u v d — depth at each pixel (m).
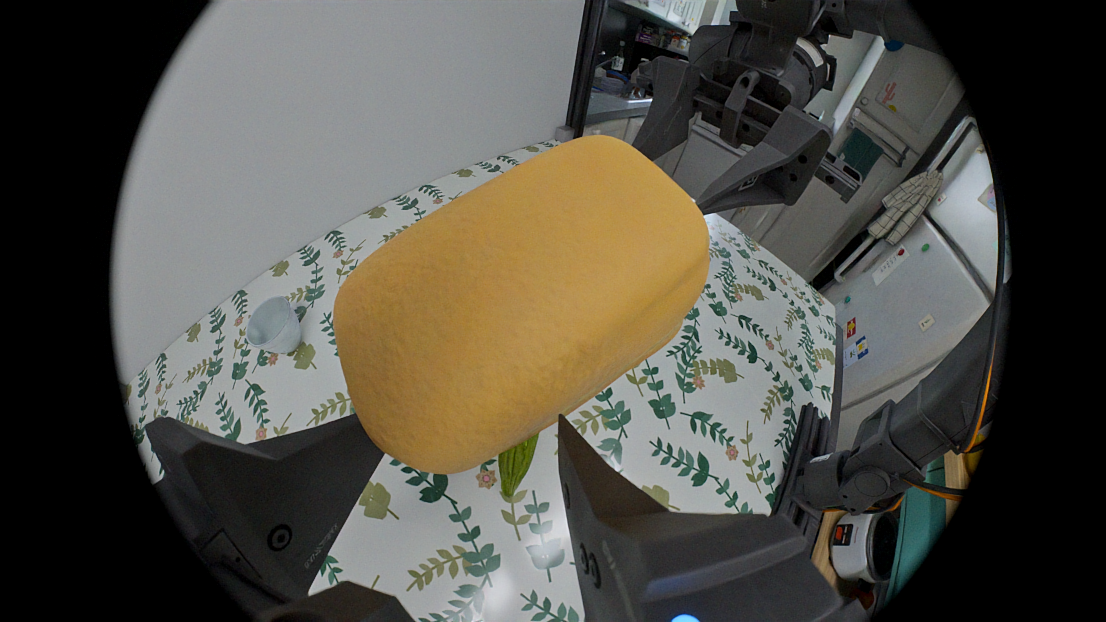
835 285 0.933
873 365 0.487
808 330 0.396
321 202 0.344
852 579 0.297
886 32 0.066
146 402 0.129
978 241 0.233
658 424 0.277
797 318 0.410
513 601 0.155
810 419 0.269
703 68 0.182
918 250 0.463
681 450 0.260
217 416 0.174
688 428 0.276
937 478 0.230
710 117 0.156
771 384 0.321
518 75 0.477
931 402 0.090
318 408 0.225
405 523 0.182
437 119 0.421
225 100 0.150
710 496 0.228
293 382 0.233
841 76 0.971
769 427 0.281
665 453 0.257
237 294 0.277
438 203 0.459
